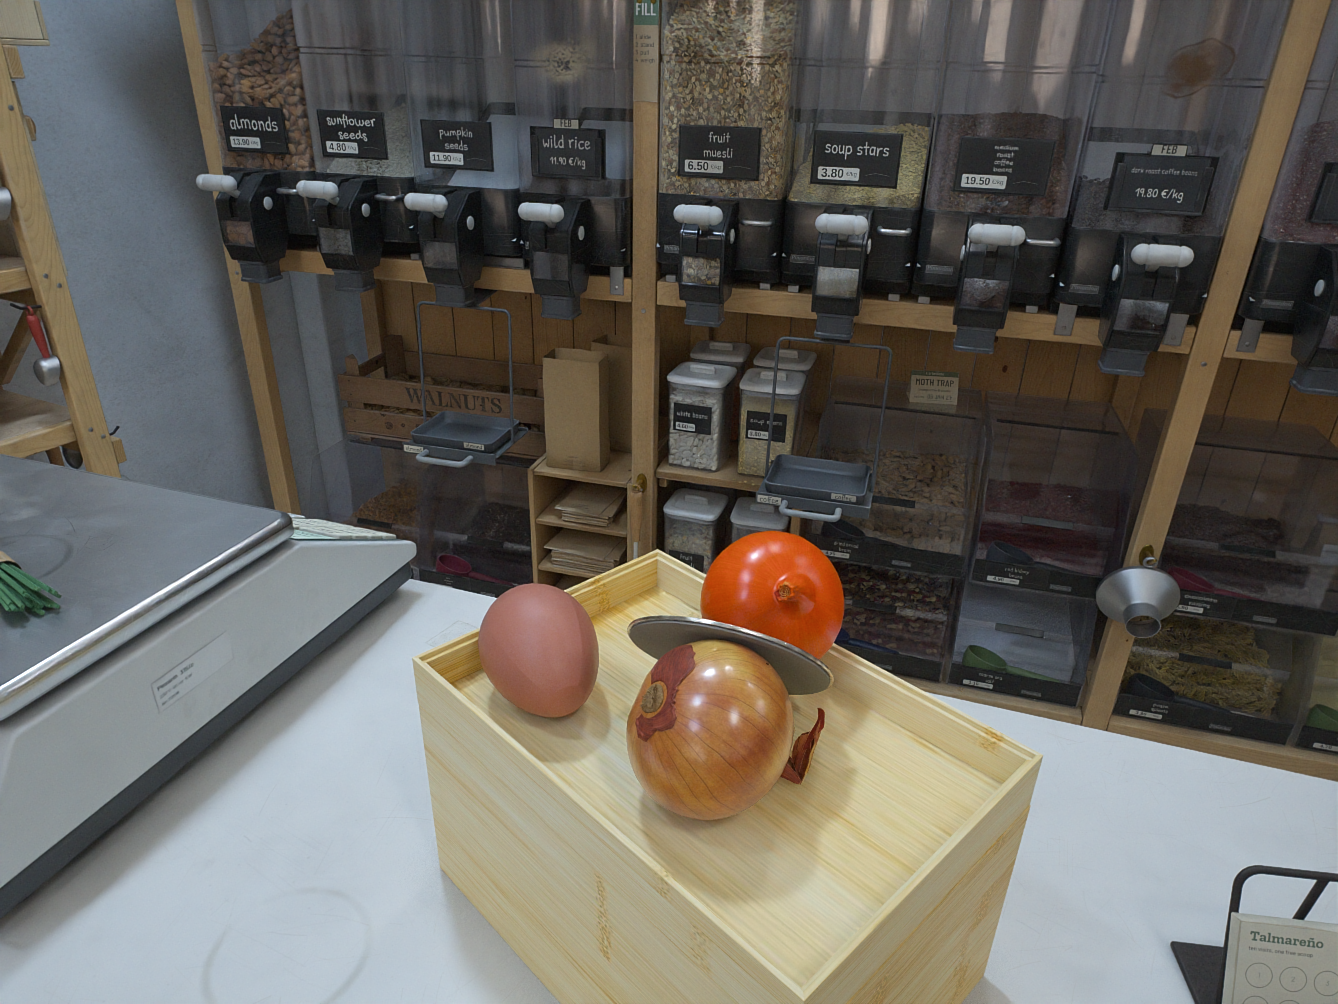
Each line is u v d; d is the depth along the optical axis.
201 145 1.947
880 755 0.427
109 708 0.499
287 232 1.664
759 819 0.389
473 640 0.470
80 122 1.716
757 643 0.387
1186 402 1.388
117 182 1.803
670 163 1.429
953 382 1.757
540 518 1.845
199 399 2.079
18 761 0.452
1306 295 1.251
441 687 0.433
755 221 1.393
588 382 1.705
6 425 1.484
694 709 0.354
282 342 2.256
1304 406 1.759
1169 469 1.438
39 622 0.498
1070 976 0.464
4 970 0.452
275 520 0.615
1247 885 0.519
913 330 1.906
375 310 2.213
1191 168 1.226
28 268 1.382
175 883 0.503
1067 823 0.560
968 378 1.917
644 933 0.355
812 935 0.337
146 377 1.950
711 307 1.428
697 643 0.384
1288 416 1.775
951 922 0.382
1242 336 1.327
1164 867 0.530
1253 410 1.788
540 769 0.381
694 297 1.422
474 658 0.474
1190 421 1.398
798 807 0.396
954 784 0.411
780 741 0.359
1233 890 0.438
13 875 0.461
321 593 0.659
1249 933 0.429
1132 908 0.503
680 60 1.358
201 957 0.462
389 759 0.596
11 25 1.303
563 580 2.017
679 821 0.387
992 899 0.419
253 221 1.577
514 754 0.395
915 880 0.333
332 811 0.554
